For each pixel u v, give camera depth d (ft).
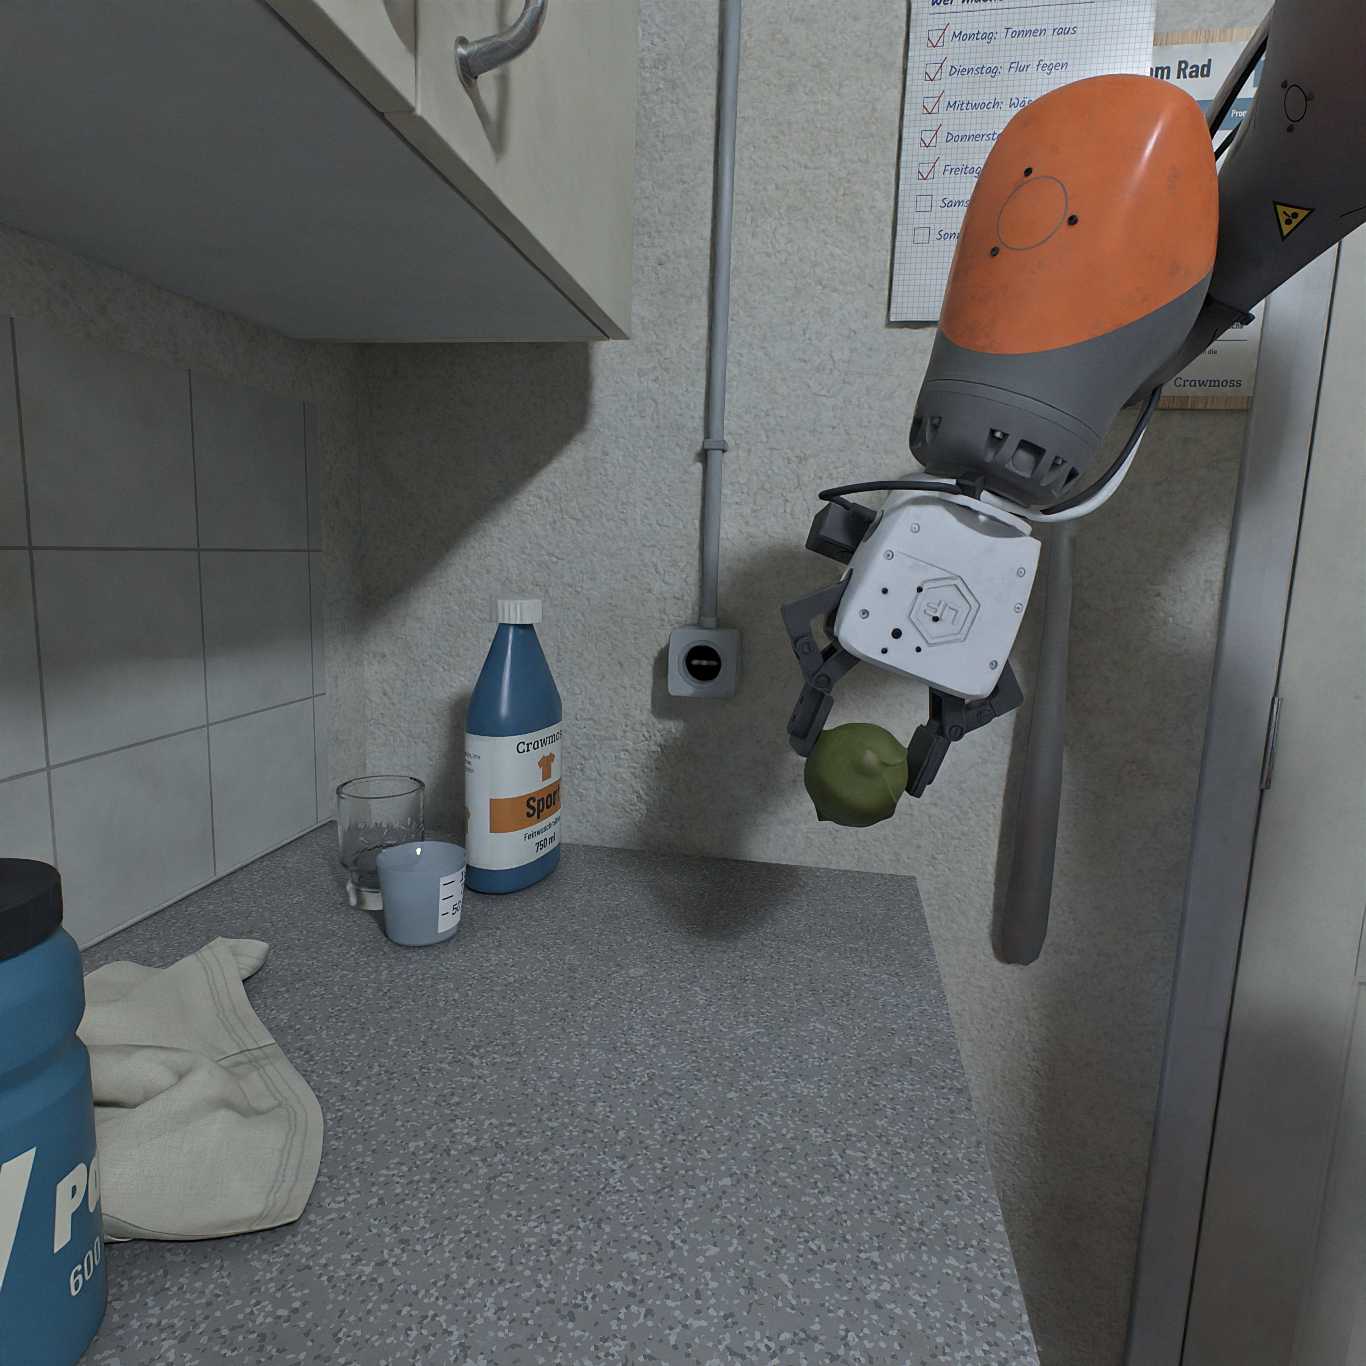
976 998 2.934
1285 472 2.502
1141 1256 2.925
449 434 2.973
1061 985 2.876
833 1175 1.359
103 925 2.058
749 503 2.827
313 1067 1.589
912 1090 1.584
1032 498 1.536
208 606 2.341
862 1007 1.869
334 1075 1.567
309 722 2.833
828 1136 1.450
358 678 3.125
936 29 2.506
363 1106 1.485
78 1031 1.527
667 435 2.842
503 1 1.477
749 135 2.664
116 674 2.052
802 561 2.824
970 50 2.498
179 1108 1.324
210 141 1.319
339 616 2.980
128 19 1.012
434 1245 1.197
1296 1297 2.896
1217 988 2.749
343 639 3.013
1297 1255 2.875
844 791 1.501
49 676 1.875
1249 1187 2.870
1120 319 1.359
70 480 1.897
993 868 2.860
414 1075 1.576
